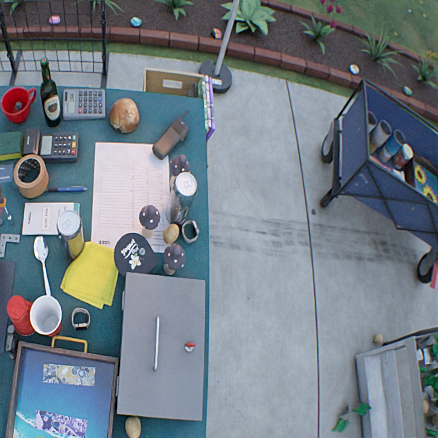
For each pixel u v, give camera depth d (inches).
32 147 40.84
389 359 60.98
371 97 59.20
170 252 34.66
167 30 84.82
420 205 53.05
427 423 43.86
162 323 33.53
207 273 38.37
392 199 55.54
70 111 43.60
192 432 34.12
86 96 44.33
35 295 38.28
